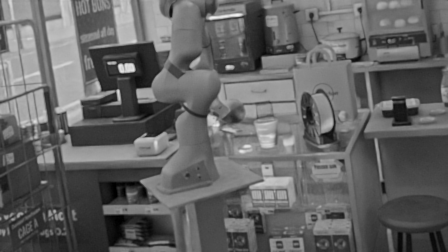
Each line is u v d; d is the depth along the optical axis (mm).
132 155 2756
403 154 2955
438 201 2504
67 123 3324
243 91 4426
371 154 2884
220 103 2582
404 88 4572
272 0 4657
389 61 4139
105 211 2778
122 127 2947
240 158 2544
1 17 3658
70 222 2699
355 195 2417
